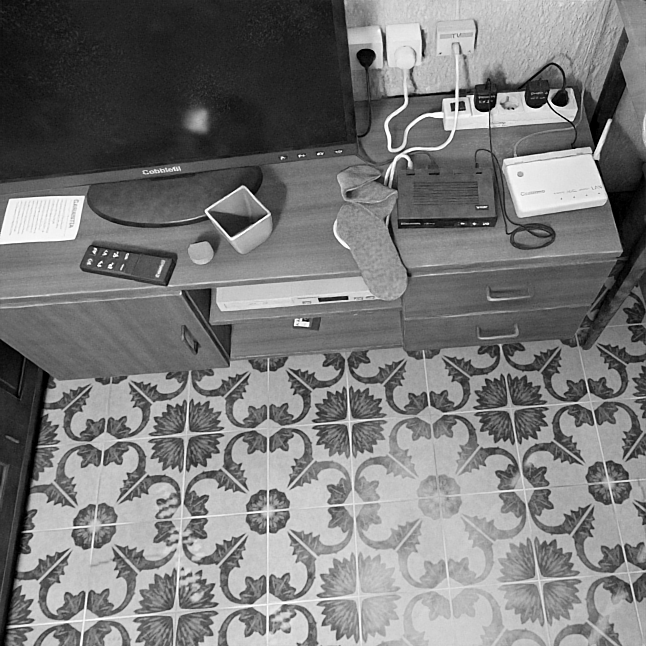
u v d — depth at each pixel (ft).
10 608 4.799
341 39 3.347
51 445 5.325
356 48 4.131
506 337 4.838
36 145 3.724
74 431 5.373
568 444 5.268
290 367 5.591
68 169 3.933
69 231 4.187
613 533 4.967
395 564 4.894
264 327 5.306
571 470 5.178
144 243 4.146
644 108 3.964
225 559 4.926
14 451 4.866
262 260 4.079
